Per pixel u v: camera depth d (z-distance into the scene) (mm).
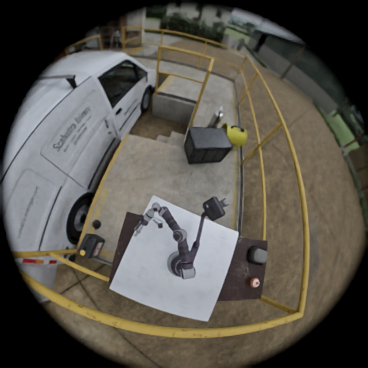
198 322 1703
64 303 335
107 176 1706
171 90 2770
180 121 3175
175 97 2591
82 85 1013
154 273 748
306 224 791
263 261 874
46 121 772
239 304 1946
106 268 1754
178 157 2069
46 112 750
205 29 7656
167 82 2902
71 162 1191
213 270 830
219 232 942
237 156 2371
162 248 819
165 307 673
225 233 948
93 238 1167
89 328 1242
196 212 1811
